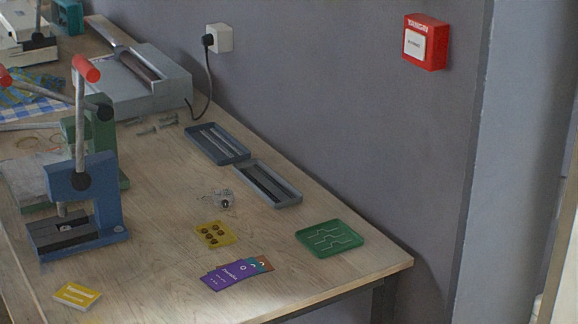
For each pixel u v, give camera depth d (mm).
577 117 2566
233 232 1699
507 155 1449
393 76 1582
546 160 1527
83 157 1544
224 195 1786
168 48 2679
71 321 1410
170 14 2590
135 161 1998
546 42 1379
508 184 1488
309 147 1962
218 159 2006
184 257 1609
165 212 1771
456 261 1520
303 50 1875
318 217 1759
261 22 2031
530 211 1569
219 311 1449
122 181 1841
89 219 1697
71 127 1796
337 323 2051
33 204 1736
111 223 1666
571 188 1578
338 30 1720
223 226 1712
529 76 1391
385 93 1621
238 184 1894
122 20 3069
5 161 1968
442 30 1385
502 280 1619
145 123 2211
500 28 1297
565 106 1490
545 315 1730
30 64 2608
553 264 1673
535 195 1556
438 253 1586
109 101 1819
